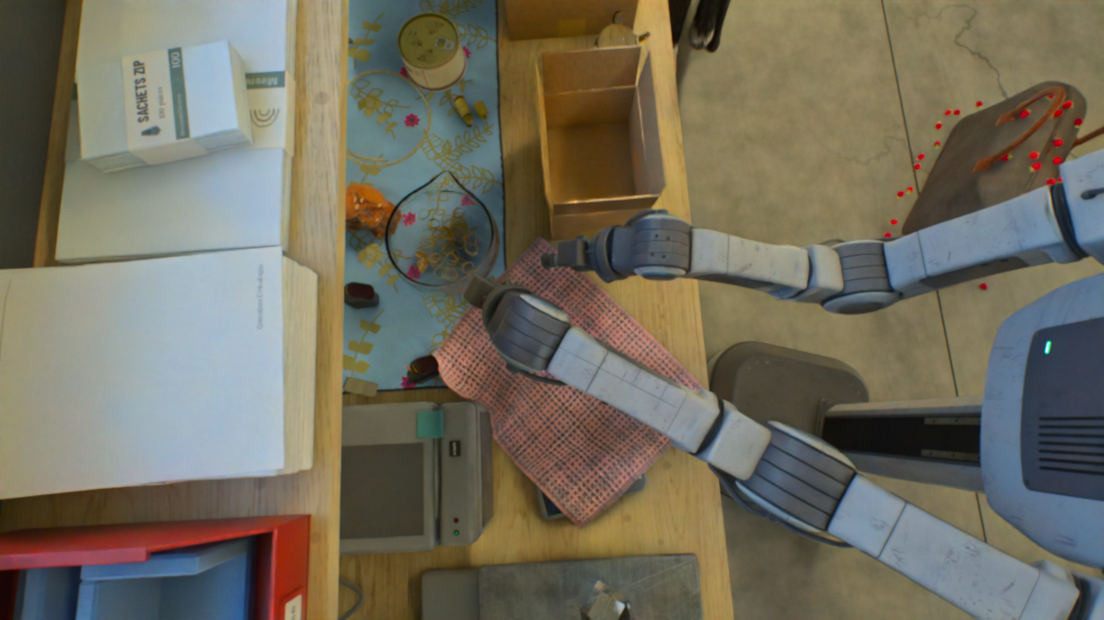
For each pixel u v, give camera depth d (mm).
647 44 998
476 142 964
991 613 479
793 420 1492
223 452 363
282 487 415
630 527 842
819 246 734
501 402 869
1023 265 647
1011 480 599
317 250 450
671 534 839
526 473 839
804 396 1504
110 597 343
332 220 454
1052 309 606
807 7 2028
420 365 816
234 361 372
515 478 857
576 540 839
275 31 470
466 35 1004
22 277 389
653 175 792
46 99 469
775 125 1941
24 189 445
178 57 438
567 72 819
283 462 363
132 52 468
